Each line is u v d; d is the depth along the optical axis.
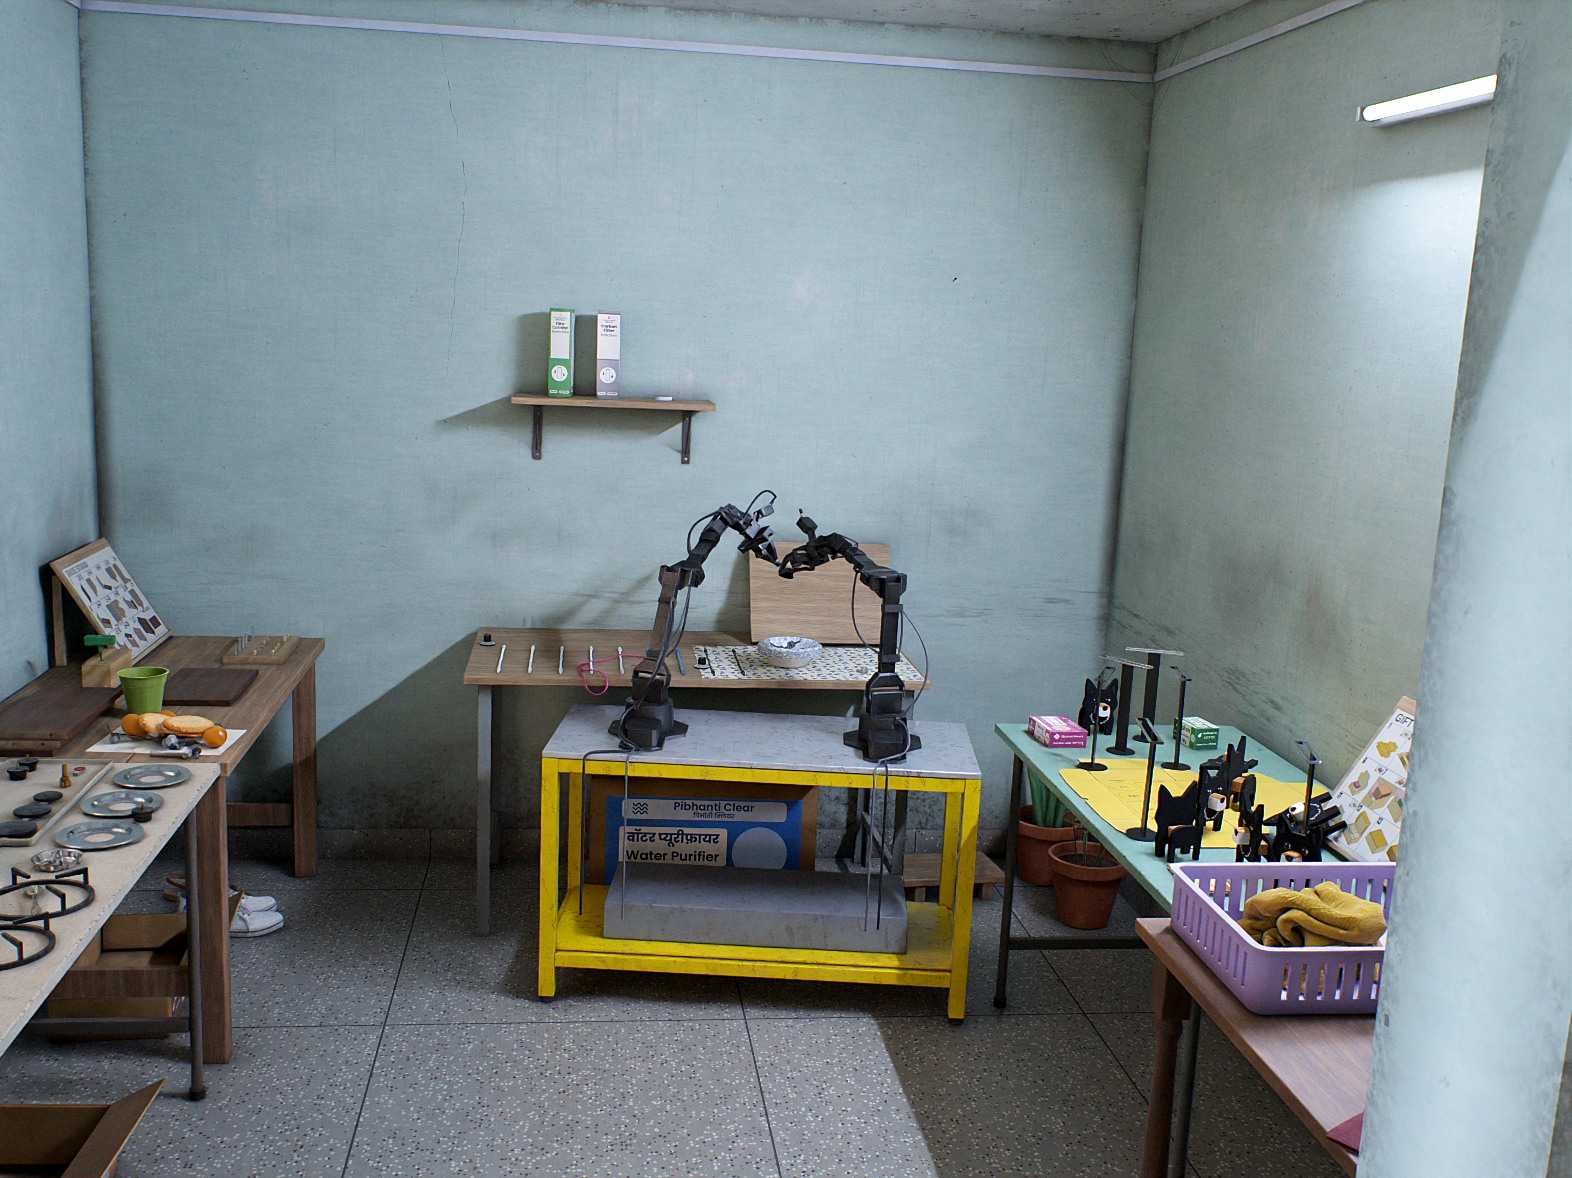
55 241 4.167
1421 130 3.221
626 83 4.538
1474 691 0.591
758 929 3.973
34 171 3.997
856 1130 3.391
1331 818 3.060
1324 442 3.612
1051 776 3.504
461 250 4.570
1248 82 4.068
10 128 3.828
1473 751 0.590
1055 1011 4.025
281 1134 3.269
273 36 4.390
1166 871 2.923
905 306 4.772
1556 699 0.541
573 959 3.913
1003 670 5.045
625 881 4.120
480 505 4.722
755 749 3.909
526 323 4.635
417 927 4.373
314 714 4.647
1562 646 0.538
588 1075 3.579
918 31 4.616
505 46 4.475
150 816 2.940
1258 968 2.221
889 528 4.903
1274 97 3.913
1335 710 3.535
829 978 3.904
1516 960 0.561
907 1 4.278
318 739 4.798
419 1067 3.580
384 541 4.706
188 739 3.513
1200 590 4.315
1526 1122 0.553
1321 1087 2.027
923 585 4.954
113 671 3.950
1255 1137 3.440
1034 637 5.036
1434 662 0.619
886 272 4.745
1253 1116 3.532
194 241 4.469
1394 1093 0.642
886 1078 3.629
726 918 3.970
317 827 4.852
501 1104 3.432
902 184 4.699
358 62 4.433
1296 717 3.726
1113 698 3.862
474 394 4.655
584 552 4.792
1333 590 3.556
